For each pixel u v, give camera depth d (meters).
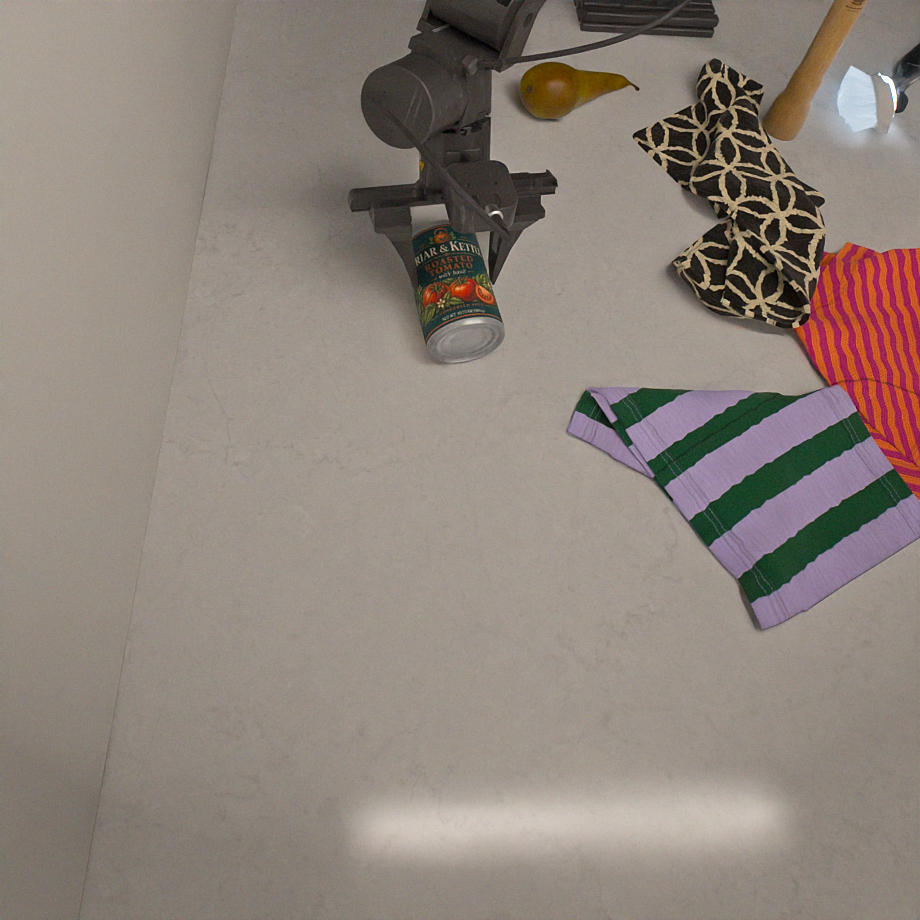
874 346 0.791
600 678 0.605
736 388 0.769
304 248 0.825
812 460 0.716
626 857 0.539
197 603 0.612
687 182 0.924
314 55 1.010
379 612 0.619
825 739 0.593
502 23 0.639
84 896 0.503
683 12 1.094
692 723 0.592
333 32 1.041
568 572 0.650
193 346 0.745
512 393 0.744
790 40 1.117
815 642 0.634
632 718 0.590
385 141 0.648
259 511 0.658
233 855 0.522
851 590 0.661
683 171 0.936
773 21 1.141
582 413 0.731
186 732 0.561
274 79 0.977
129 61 0.527
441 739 0.572
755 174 0.891
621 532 0.674
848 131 1.011
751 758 0.581
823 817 0.563
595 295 0.821
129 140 0.536
